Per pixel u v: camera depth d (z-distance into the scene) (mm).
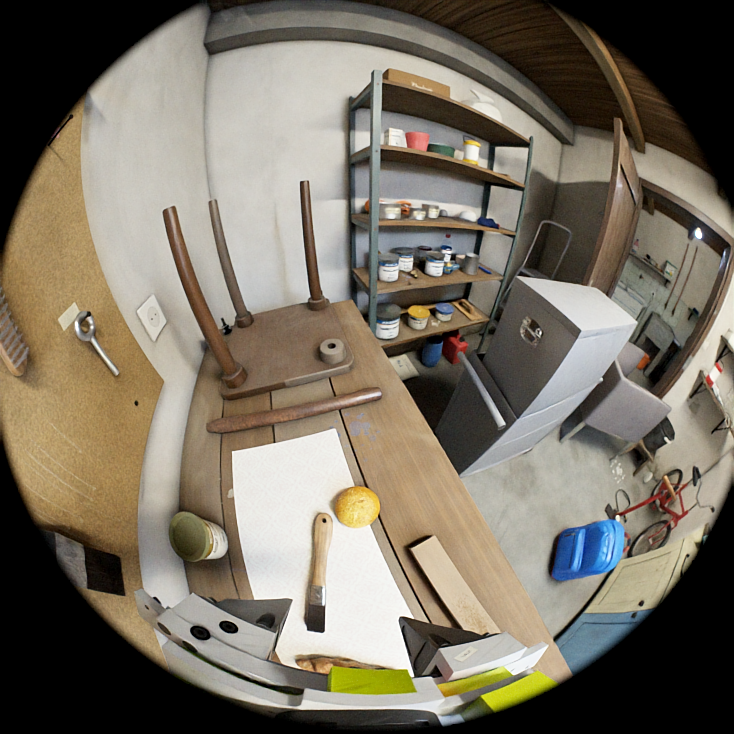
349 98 570
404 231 1174
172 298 421
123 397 179
